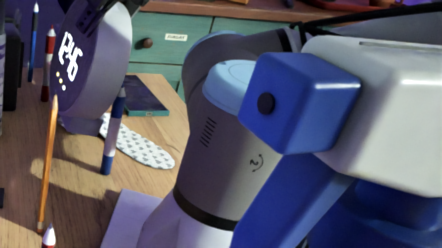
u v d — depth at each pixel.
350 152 0.090
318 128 0.087
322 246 0.131
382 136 0.088
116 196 0.599
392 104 0.083
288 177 0.108
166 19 1.451
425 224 0.114
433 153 0.095
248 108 0.096
